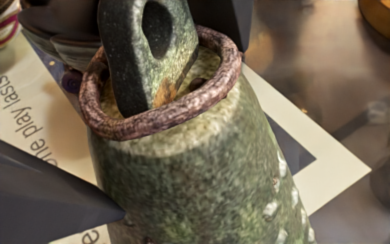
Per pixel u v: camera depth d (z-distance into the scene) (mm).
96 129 84
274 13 242
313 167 180
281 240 108
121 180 89
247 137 90
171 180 86
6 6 234
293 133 192
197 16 99
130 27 72
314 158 183
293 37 228
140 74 78
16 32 250
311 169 180
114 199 96
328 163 180
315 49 221
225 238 97
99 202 88
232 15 88
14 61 253
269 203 102
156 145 84
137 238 100
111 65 79
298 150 186
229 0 84
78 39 162
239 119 88
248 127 90
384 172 174
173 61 86
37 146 211
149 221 94
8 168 73
